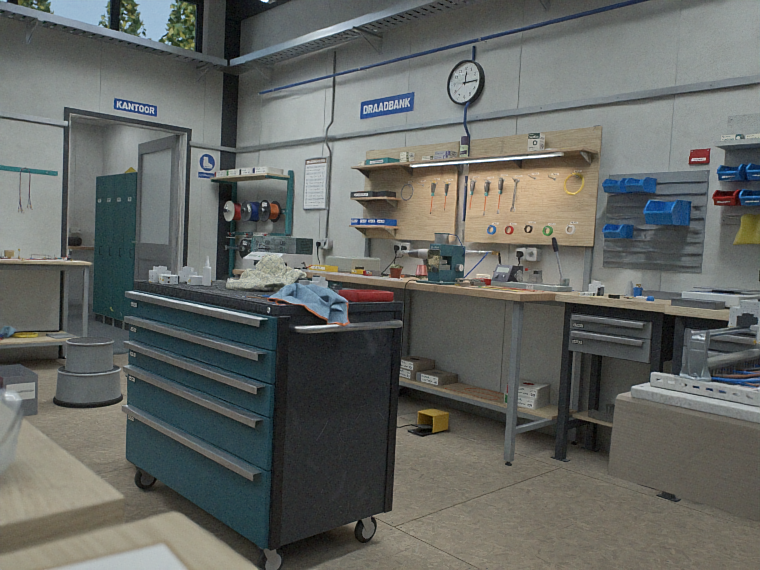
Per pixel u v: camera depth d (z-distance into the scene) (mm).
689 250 3437
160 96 6129
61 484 615
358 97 5342
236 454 2185
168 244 6524
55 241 5601
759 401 1246
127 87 5915
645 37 3612
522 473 3313
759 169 3176
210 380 2310
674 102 3504
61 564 422
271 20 6246
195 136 6398
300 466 2143
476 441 3833
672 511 2909
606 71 3779
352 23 4967
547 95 4062
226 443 2232
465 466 3376
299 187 5928
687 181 3435
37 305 5542
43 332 5505
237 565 438
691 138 3435
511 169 4192
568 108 3950
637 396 1375
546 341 4071
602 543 2545
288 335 2061
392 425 2412
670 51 3513
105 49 5760
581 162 3835
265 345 2058
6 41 5237
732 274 3292
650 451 1340
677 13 3486
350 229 5418
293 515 2138
